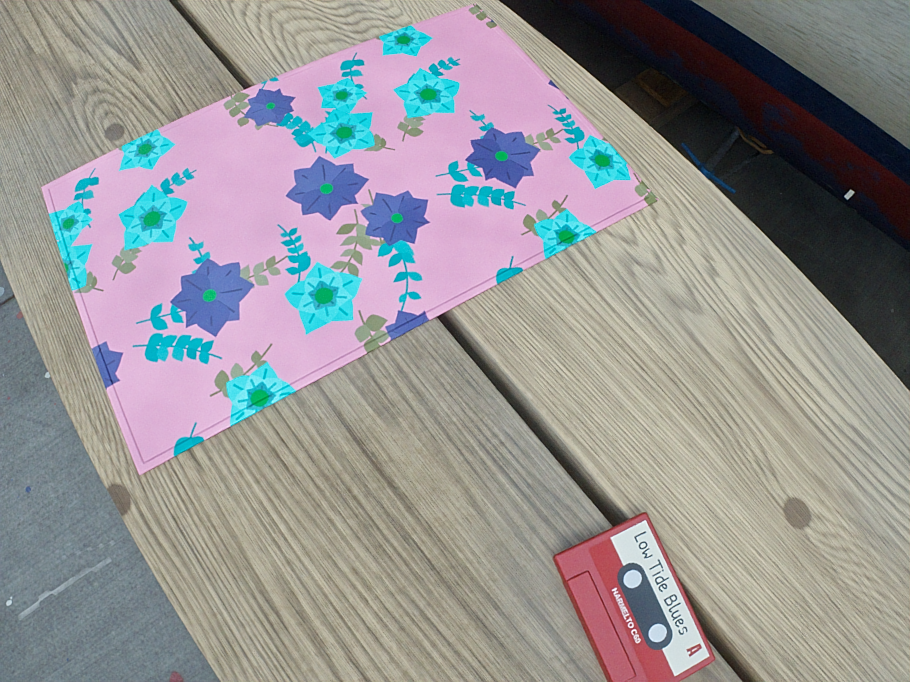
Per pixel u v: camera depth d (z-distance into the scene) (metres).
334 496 0.367
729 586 0.353
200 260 0.424
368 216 0.444
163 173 0.454
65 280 0.416
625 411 0.396
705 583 0.353
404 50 0.515
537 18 3.722
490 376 0.433
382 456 0.378
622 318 0.422
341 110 0.484
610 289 0.431
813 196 3.268
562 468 0.380
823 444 0.391
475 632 0.339
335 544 0.356
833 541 0.365
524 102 0.496
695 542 0.363
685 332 0.421
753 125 1.209
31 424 1.009
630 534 0.355
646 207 0.461
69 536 0.938
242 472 0.369
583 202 0.458
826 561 0.359
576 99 0.503
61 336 0.399
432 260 0.432
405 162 0.465
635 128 0.493
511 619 0.343
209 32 0.528
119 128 0.474
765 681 0.331
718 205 0.466
